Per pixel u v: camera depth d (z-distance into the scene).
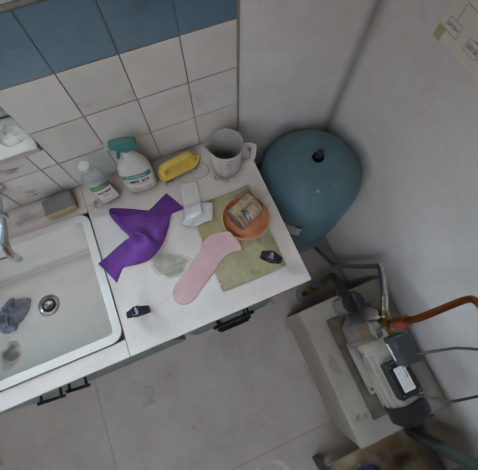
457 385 1.272
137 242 1.066
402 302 1.431
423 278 1.224
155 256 1.069
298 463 1.641
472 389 1.193
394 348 1.100
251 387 1.749
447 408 1.404
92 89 0.814
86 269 1.303
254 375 1.768
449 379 1.309
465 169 0.872
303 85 1.144
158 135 1.068
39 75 0.728
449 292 1.115
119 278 1.046
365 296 1.507
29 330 1.229
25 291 1.275
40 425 1.689
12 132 0.912
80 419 1.699
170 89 0.913
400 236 1.263
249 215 1.026
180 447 1.661
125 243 1.079
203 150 1.195
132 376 1.764
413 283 1.298
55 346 1.212
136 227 1.088
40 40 0.662
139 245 1.052
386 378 1.228
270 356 1.799
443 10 0.767
